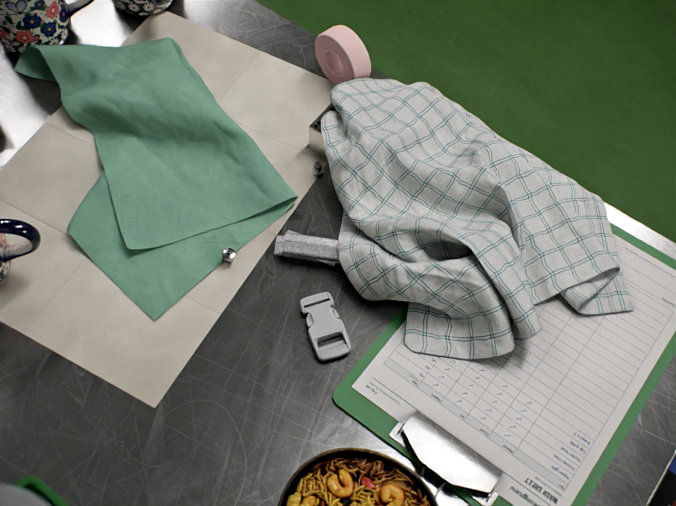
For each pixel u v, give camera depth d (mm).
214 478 679
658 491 1393
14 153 853
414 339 745
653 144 2026
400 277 724
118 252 791
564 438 702
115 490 672
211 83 913
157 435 697
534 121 2055
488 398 720
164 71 861
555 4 2287
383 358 737
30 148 857
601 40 2216
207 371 730
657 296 780
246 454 691
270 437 699
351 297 774
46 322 750
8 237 798
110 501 667
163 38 909
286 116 891
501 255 731
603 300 773
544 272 776
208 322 755
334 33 865
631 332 758
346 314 764
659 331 760
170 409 710
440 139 842
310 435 701
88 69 897
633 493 683
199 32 955
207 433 699
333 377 730
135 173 830
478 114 2062
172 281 776
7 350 735
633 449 703
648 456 700
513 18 2252
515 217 772
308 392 722
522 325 713
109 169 822
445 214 805
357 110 819
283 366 734
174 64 872
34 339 741
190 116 838
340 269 790
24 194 826
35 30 887
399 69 2137
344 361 739
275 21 969
